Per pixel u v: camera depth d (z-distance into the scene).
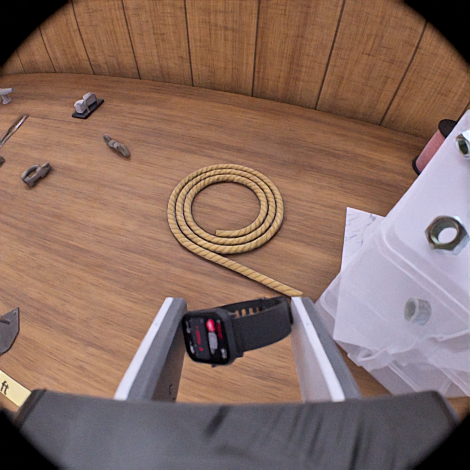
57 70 0.605
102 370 0.251
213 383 0.249
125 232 0.339
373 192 0.387
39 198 0.367
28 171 0.390
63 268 0.309
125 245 0.328
